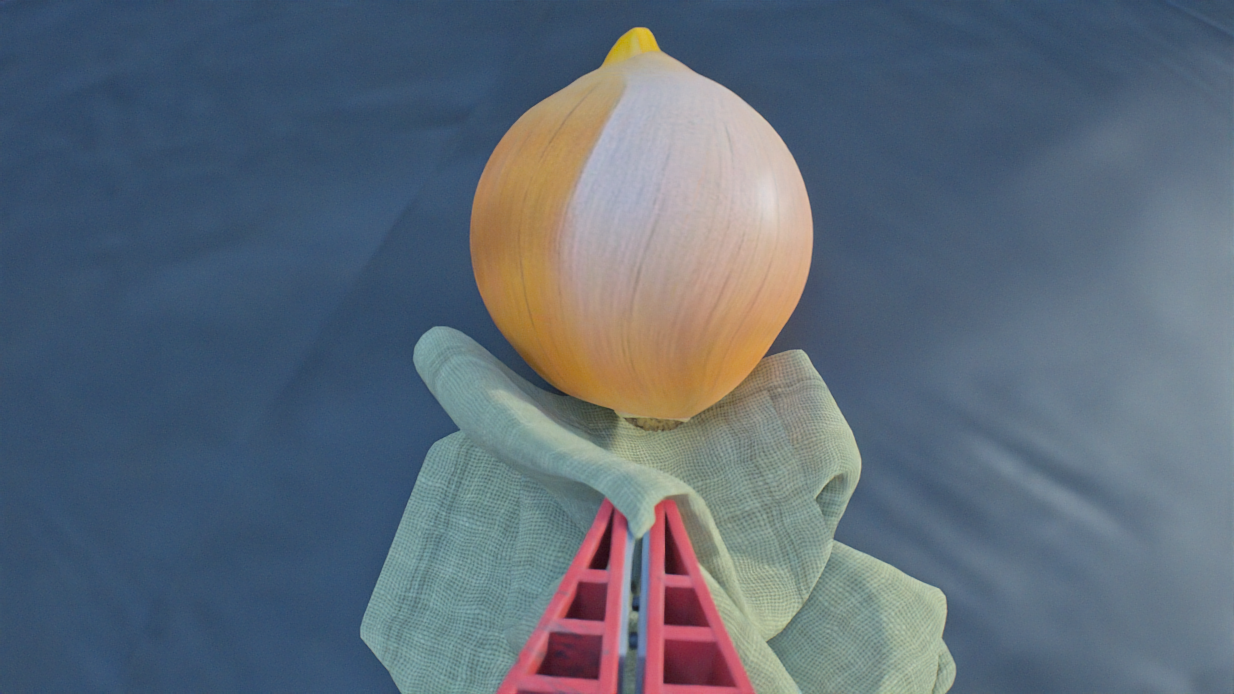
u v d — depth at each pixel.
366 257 0.254
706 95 0.178
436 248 0.254
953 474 0.223
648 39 0.193
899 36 0.280
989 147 0.262
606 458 0.155
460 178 0.264
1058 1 0.287
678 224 0.168
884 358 0.236
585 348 0.181
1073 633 0.205
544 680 0.109
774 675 0.161
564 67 0.279
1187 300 0.239
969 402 0.230
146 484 0.229
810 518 0.202
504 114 0.272
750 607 0.189
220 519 0.225
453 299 0.248
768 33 0.282
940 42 0.279
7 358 0.247
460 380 0.180
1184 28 0.282
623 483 0.147
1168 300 0.239
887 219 0.253
